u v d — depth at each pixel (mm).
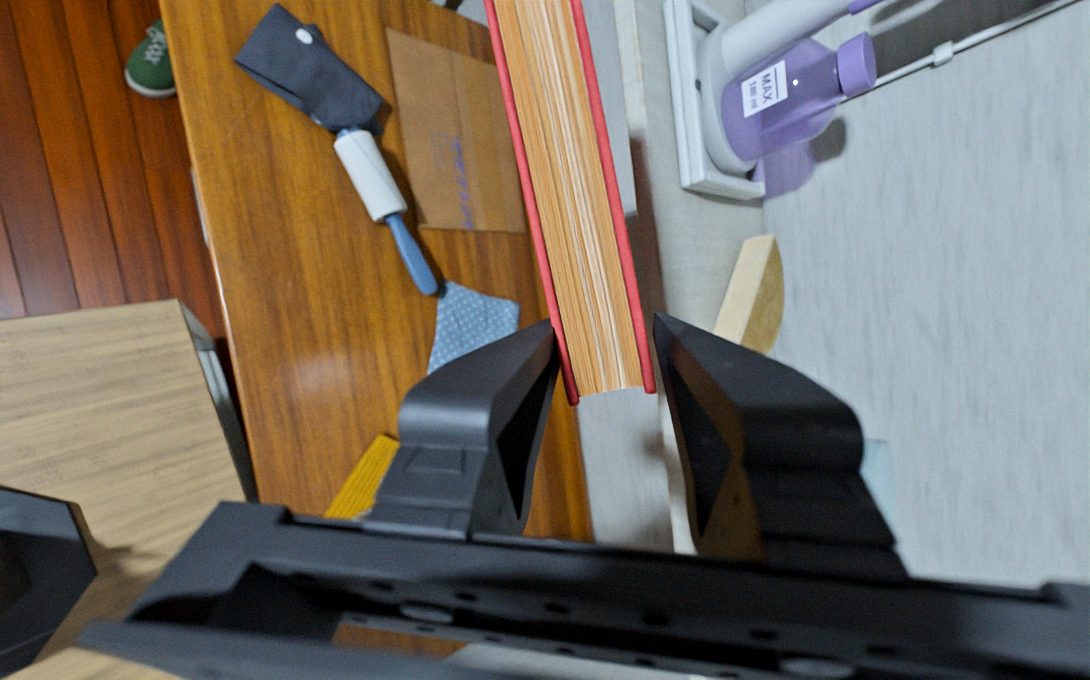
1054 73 278
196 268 1087
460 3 821
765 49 309
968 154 315
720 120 320
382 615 79
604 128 112
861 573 55
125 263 1002
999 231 309
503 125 706
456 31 655
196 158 446
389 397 575
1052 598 53
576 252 124
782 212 423
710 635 59
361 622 85
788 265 426
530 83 116
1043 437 308
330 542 67
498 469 84
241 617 65
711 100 314
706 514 98
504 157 706
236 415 1046
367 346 557
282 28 478
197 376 474
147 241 1027
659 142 314
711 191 351
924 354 353
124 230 1002
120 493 432
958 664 52
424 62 615
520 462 108
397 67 588
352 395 543
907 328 360
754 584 56
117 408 432
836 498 63
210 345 864
